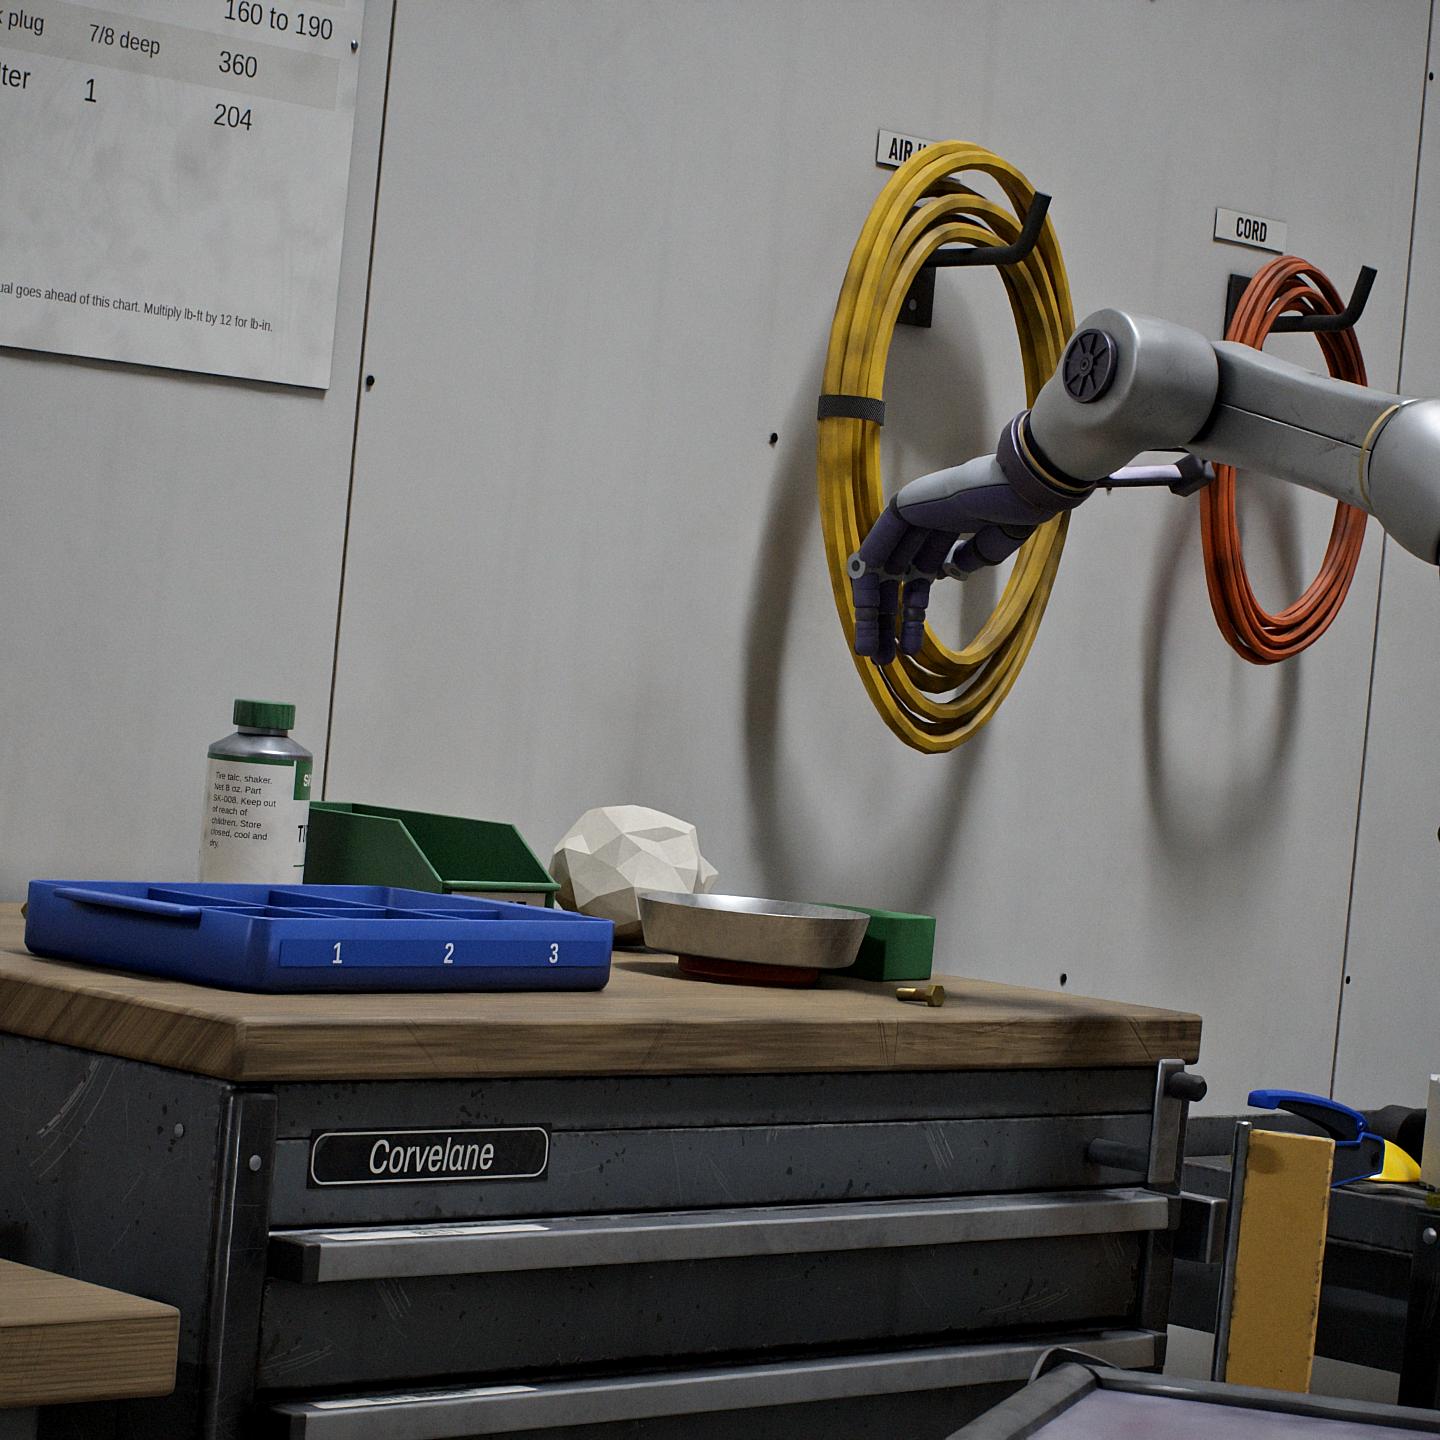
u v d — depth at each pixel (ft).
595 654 10.136
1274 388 8.218
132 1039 7.096
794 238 10.496
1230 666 11.955
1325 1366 12.629
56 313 8.872
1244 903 12.111
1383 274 12.316
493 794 9.939
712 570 10.399
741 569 10.473
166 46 9.010
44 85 8.789
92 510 9.006
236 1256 6.959
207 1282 6.961
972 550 8.861
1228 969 12.086
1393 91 12.270
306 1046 7.018
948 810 11.129
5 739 8.899
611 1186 7.610
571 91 9.899
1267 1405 3.886
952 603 11.061
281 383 9.349
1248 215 11.811
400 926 7.576
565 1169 7.521
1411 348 12.446
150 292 9.047
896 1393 8.228
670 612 10.307
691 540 10.336
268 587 9.380
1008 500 8.516
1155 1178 8.477
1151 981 11.831
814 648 10.693
